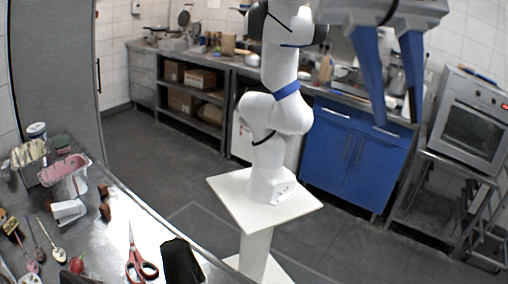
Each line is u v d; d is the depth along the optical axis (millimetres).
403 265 1637
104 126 2931
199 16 3077
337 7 194
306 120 859
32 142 723
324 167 2073
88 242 556
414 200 1759
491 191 1338
